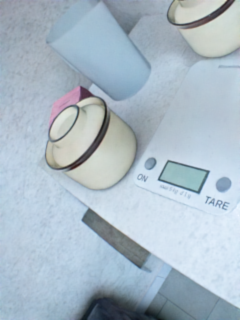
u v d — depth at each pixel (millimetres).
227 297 261
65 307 889
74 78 836
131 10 759
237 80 406
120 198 425
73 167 388
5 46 694
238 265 277
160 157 402
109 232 432
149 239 355
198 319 1013
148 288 1142
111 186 435
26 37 727
